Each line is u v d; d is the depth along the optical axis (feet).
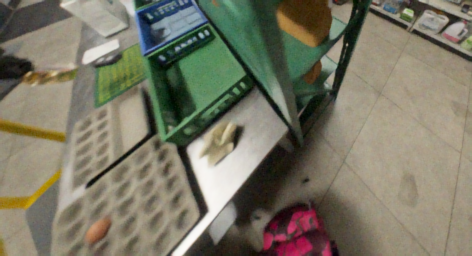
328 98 4.367
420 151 3.468
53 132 2.704
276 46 0.745
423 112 4.056
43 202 2.353
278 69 0.871
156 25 3.074
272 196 2.992
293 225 2.135
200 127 1.760
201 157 1.504
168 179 1.455
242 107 2.006
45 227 2.157
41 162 3.268
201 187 1.465
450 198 2.916
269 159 2.988
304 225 2.132
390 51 5.495
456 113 4.014
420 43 5.728
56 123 3.859
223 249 2.515
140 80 2.268
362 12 1.931
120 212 1.298
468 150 3.448
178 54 2.543
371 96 4.387
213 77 2.272
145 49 2.244
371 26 6.410
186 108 1.961
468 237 2.556
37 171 3.150
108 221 1.230
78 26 6.582
